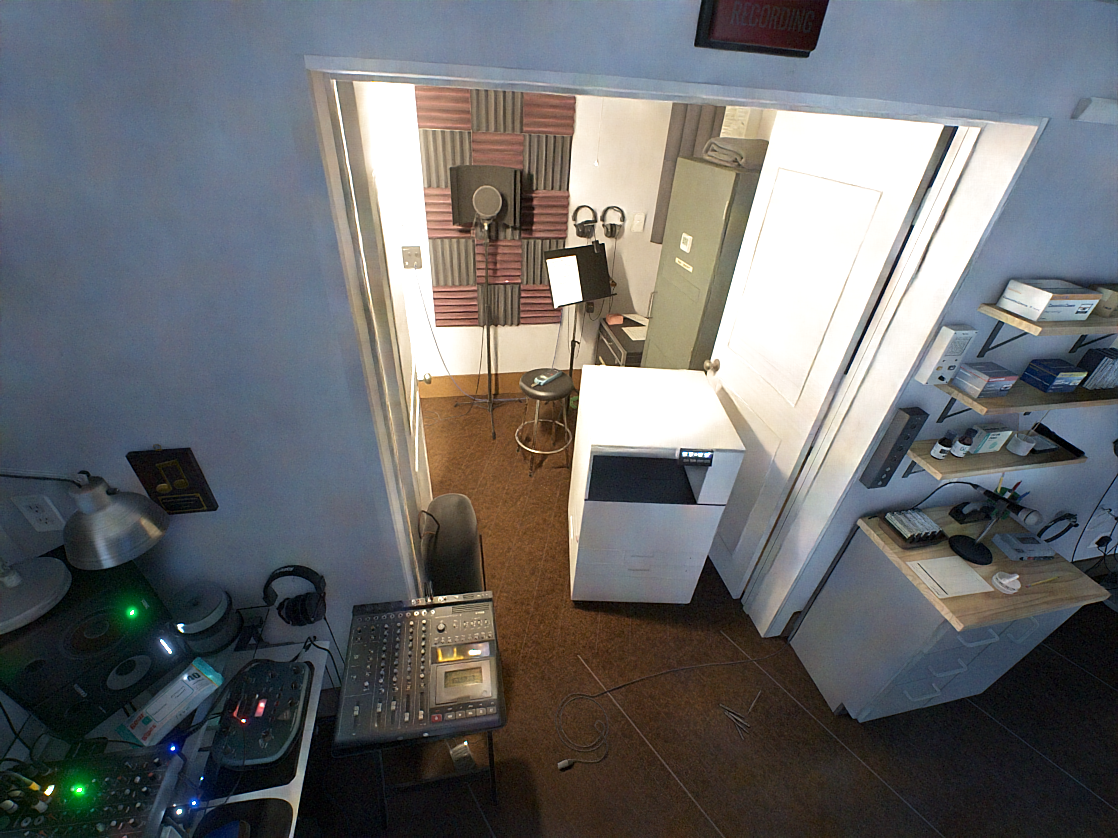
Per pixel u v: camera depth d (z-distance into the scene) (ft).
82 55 2.177
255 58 2.313
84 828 2.624
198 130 2.428
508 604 7.349
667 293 8.683
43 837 2.591
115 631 3.351
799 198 5.563
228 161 2.530
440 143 8.912
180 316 2.928
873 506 5.660
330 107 2.815
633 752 5.747
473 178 8.719
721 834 5.118
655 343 9.364
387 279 4.049
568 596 7.527
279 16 2.243
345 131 3.111
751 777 5.584
